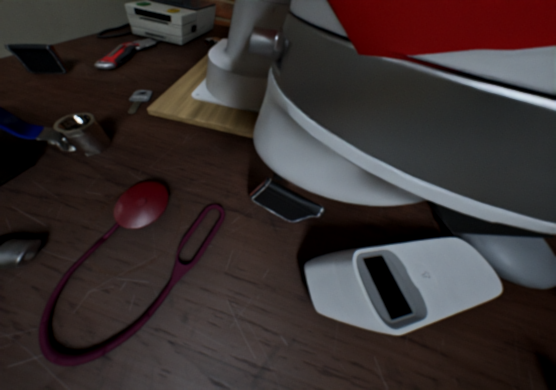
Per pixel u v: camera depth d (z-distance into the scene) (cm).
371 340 11.5
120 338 10.1
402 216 18.3
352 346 11.2
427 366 11.0
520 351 12.1
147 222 14.0
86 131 15.9
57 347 9.7
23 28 33.8
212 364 10.0
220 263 13.4
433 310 10.8
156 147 20.4
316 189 6.1
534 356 12.0
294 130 5.0
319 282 12.0
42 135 15.3
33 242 12.0
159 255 13.3
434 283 12.0
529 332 12.9
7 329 9.9
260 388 9.7
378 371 10.6
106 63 30.6
